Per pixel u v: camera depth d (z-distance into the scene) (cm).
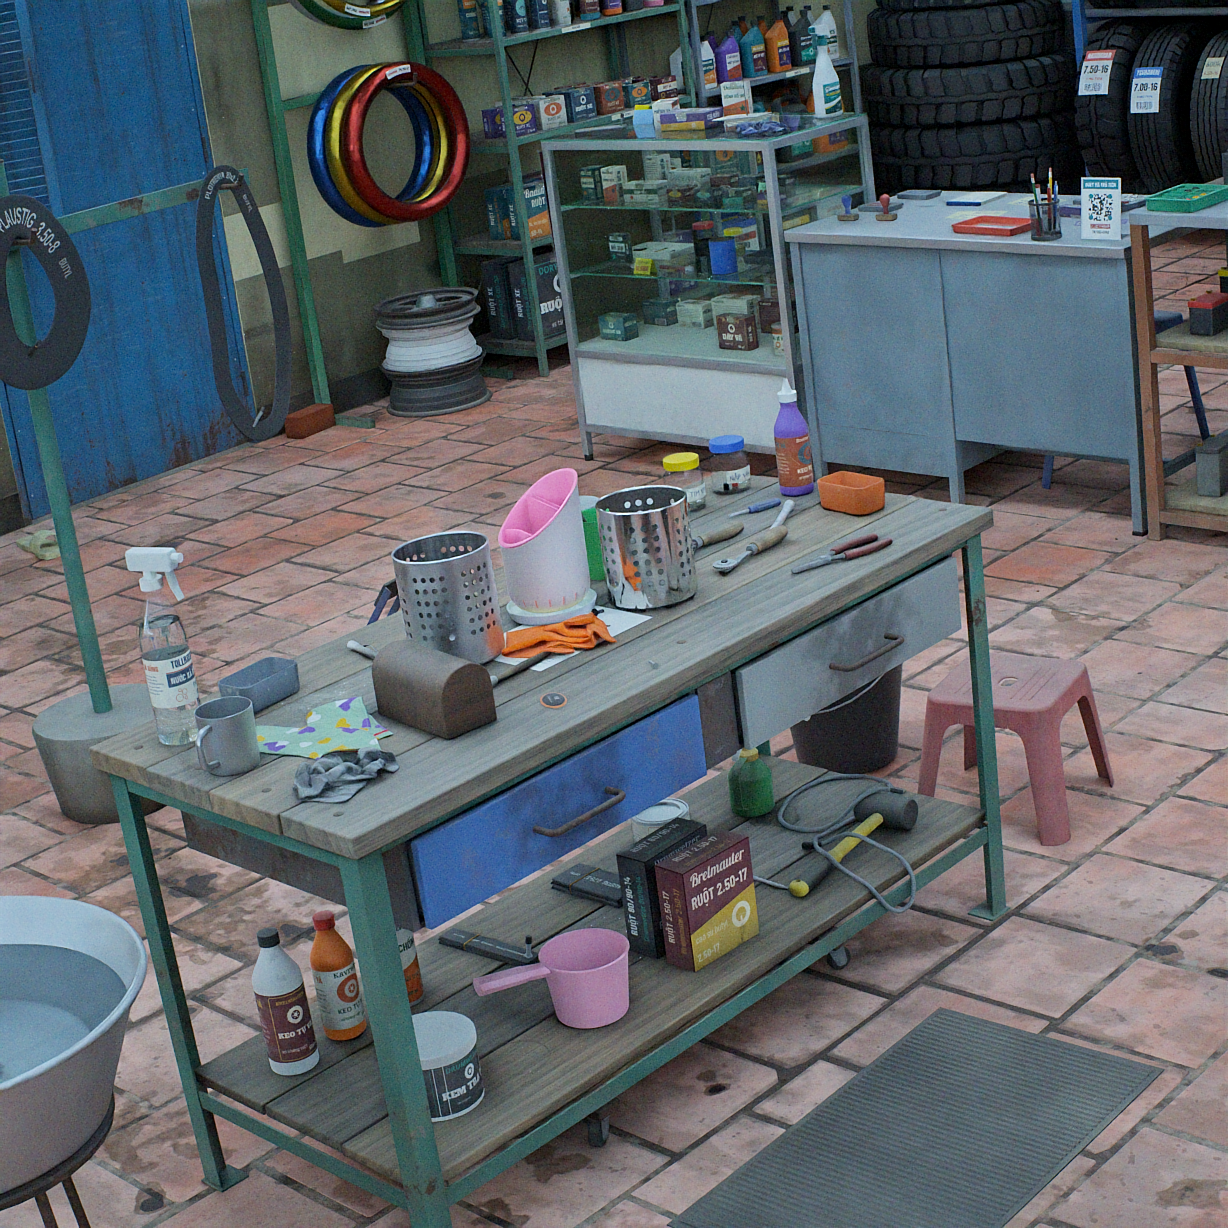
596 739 305.5
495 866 293.0
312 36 770.5
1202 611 511.6
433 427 767.9
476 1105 312.5
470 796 286.9
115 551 675.2
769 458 677.9
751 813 391.5
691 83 850.6
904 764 453.8
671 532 334.5
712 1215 313.0
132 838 316.3
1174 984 356.4
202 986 400.3
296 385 789.7
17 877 455.2
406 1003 286.4
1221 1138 313.4
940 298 586.3
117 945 279.3
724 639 322.3
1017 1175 312.1
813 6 963.8
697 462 381.0
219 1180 334.9
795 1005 367.6
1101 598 528.4
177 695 306.9
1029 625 517.7
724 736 325.5
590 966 338.2
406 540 646.4
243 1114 321.6
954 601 360.9
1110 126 887.6
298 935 415.3
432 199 775.5
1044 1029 349.8
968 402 592.6
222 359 479.8
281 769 297.1
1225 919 374.1
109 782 471.1
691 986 337.7
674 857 341.5
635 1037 325.4
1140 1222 297.5
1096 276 550.9
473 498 678.0
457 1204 324.9
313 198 782.3
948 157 925.1
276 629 585.1
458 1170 299.7
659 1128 337.5
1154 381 548.3
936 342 593.3
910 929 387.0
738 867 344.6
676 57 865.9
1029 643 507.0
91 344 724.9
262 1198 331.9
